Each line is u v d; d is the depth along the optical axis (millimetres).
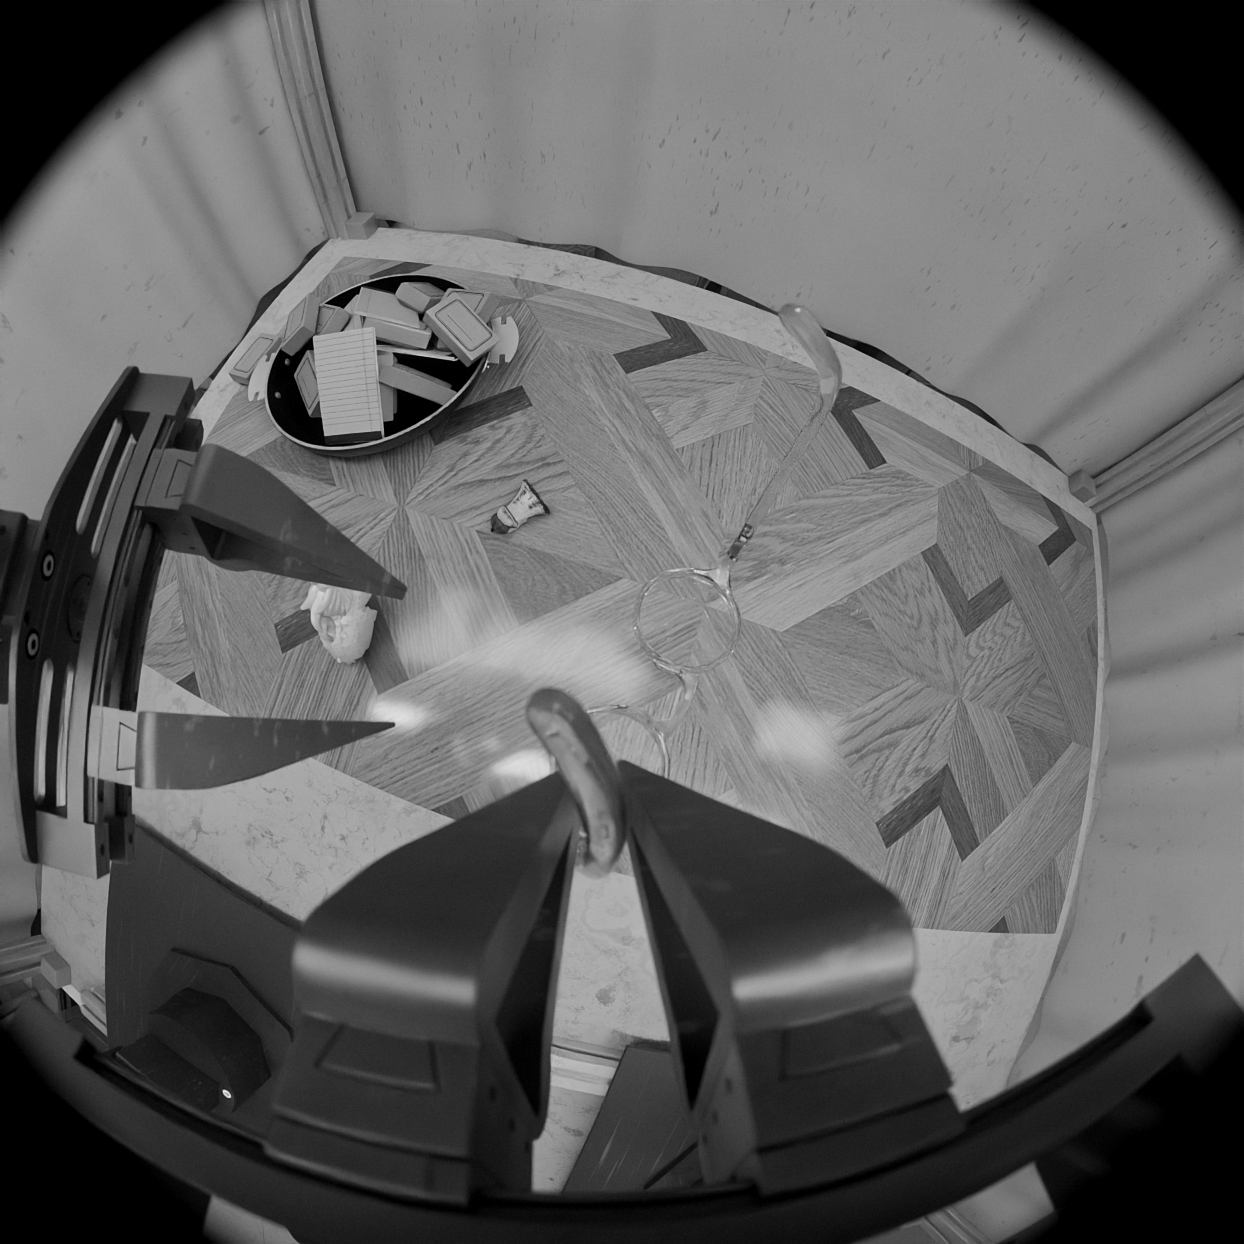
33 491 306
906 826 505
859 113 334
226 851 415
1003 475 647
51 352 255
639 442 575
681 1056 61
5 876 277
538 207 585
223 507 113
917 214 431
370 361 459
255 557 143
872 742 523
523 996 68
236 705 453
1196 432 405
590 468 560
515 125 452
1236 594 360
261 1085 288
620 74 370
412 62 346
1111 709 571
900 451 624
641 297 637
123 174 215
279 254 549
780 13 248
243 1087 262
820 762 512
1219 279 226
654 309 633
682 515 558
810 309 642
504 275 625
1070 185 281
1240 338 259
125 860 97
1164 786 426
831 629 548
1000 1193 282
